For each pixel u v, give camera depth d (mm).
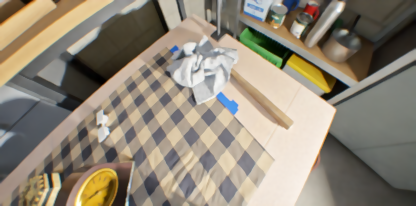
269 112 314
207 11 1558
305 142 282
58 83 550
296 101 330
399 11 484
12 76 305
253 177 265
